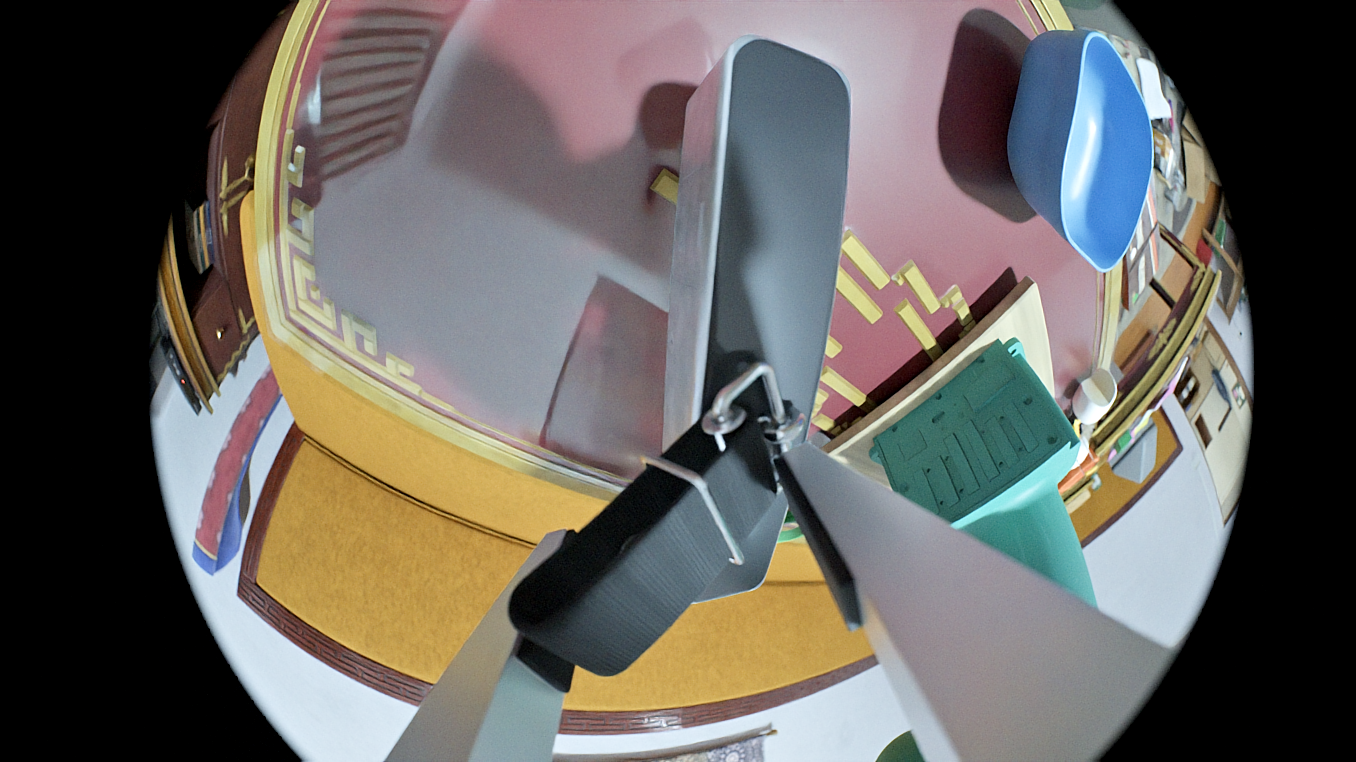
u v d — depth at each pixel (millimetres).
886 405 189
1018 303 128
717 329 58
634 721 628
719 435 54
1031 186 71
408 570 540
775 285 59
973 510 127
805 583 1404
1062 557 91
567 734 503
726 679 868
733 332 59
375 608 410
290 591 229
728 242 54
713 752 671
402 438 474
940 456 156
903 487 171
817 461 53
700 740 721
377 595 436
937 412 168
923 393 174
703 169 54
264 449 371
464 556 675
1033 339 147
